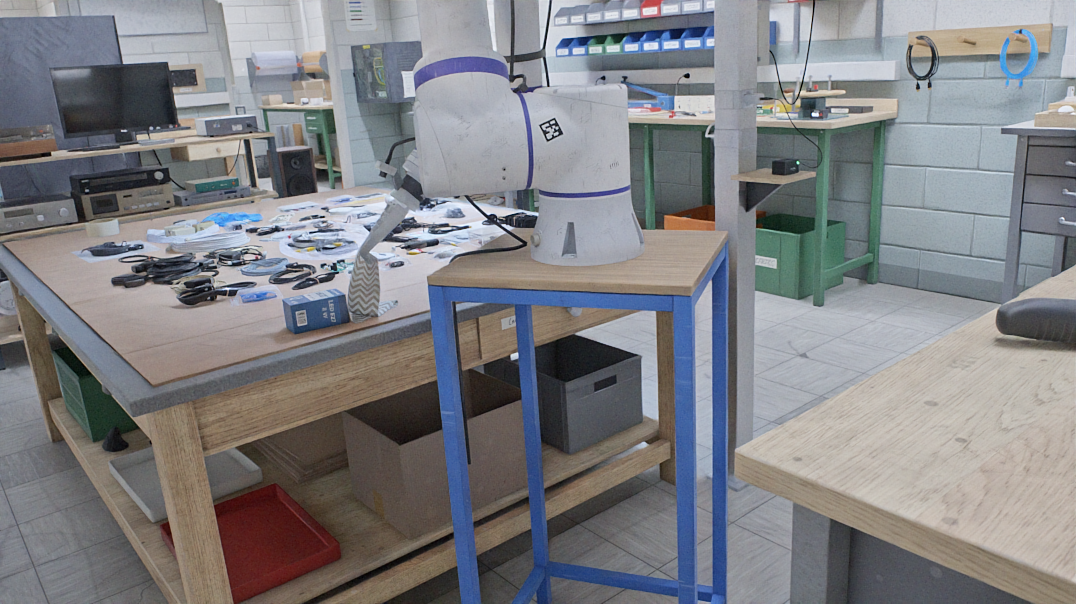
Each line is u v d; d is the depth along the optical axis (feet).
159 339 5.483
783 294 13.848
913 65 13.042
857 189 14.278
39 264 8.073
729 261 7.397
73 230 14.146
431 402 7.508
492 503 6.894
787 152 15.194
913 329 11.963
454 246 7.742
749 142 7.127
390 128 25.399
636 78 17.410
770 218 14.972
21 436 10.092
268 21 33.883
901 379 2.873
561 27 19.092
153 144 13.523
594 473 7.423
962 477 2.212
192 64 21.311
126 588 6.920
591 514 7.648
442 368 4.557
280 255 7.809
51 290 7.080
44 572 7.211
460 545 4.876
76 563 7.324
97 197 13.033
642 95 17.632
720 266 5.060
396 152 25.682
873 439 2.454
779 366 10.893
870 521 2.134
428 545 7.306
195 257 7.891
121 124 13.837
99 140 14.757
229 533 6.641
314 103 29.264
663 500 7.812
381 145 25.305
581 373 8.815
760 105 15.036
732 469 7.948
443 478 6.528
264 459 7.921
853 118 12.589
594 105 4.270
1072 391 2.692
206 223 9.179
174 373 4.828
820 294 13.164
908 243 13.786
